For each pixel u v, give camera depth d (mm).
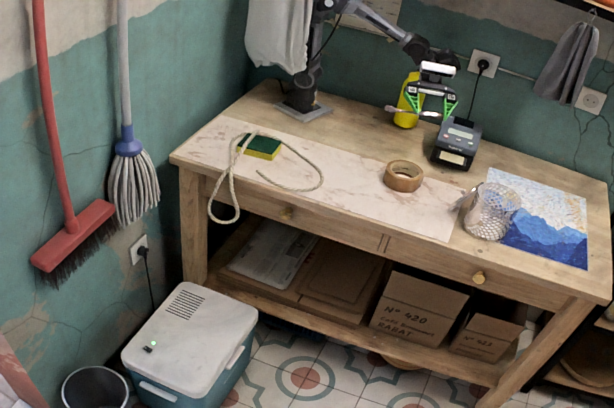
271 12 1438
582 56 1185
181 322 1575
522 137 1662
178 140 1632
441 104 1703
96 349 1608
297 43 1472
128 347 1473
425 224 1335
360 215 1337
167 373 1425
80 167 1214
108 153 1305
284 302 1814
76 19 975
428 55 1422
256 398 1746
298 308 1812
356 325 1765
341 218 1353
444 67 1374
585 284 1230
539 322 2135
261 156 1459
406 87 1410
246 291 1851
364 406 1768
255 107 1690
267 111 1679
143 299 1823
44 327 1286
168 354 1477
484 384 1645
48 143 1067
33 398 1446
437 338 1698
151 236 1711
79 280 1387
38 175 1075
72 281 1354
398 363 1823
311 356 1917
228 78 1774
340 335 1749
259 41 1514
